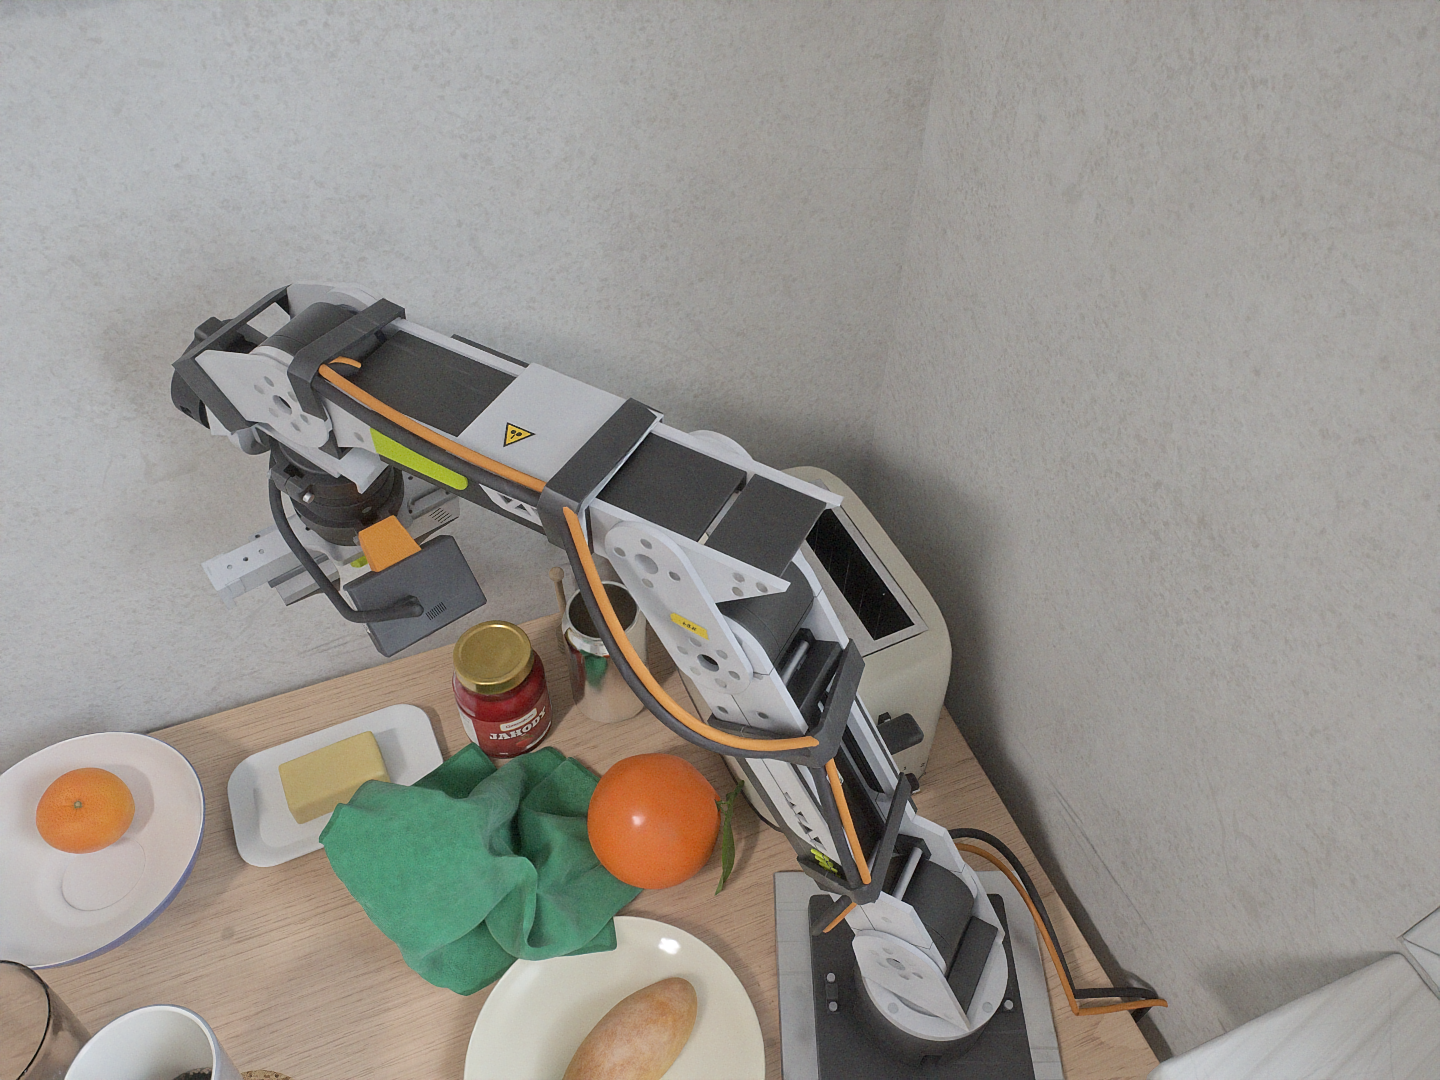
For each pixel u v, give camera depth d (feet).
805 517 1.580
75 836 2.592
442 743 2.964
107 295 2.088
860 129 2.458
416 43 1.965
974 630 2.996
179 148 1.943
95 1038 2.033
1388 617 1.656
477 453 1.579
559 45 2.064
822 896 2.629
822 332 2.880
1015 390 2.467
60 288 2.045
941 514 2.992
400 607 1.959
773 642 1.671
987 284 2.456
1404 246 1.462
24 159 1.863
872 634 2.761
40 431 2.243
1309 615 1.807
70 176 1.910
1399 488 1.574
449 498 2.365
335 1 1.865
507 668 2.714
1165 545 2.113
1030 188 2.208
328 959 2.588
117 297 2.099
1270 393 1.755
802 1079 2.412
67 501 2.389
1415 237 1.444
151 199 1.989
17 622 2.580
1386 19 1.399
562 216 2.334
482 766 2.891
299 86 1.943
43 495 2.355
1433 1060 1.699
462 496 1.714
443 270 2.321
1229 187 1.719
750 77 2.262
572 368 2.650
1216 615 2.028
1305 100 1.545
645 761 2.595
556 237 2.366
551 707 2.966
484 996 2.540
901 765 2.716
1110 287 2.057
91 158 1.901
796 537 1.555
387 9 1.905
